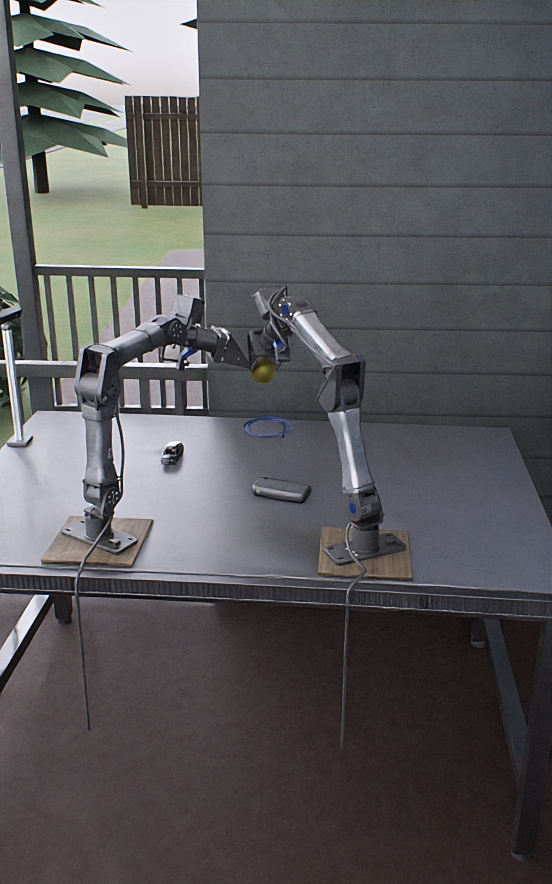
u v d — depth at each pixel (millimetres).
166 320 2112
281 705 2780
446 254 2801
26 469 2499
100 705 2779
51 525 2196
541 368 2932
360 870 2217
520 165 2691
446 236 2780
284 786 2473
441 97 2627
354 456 1996
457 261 2808
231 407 3032
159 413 4806
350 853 2265
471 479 2453
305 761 2561
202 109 2668
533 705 2079
